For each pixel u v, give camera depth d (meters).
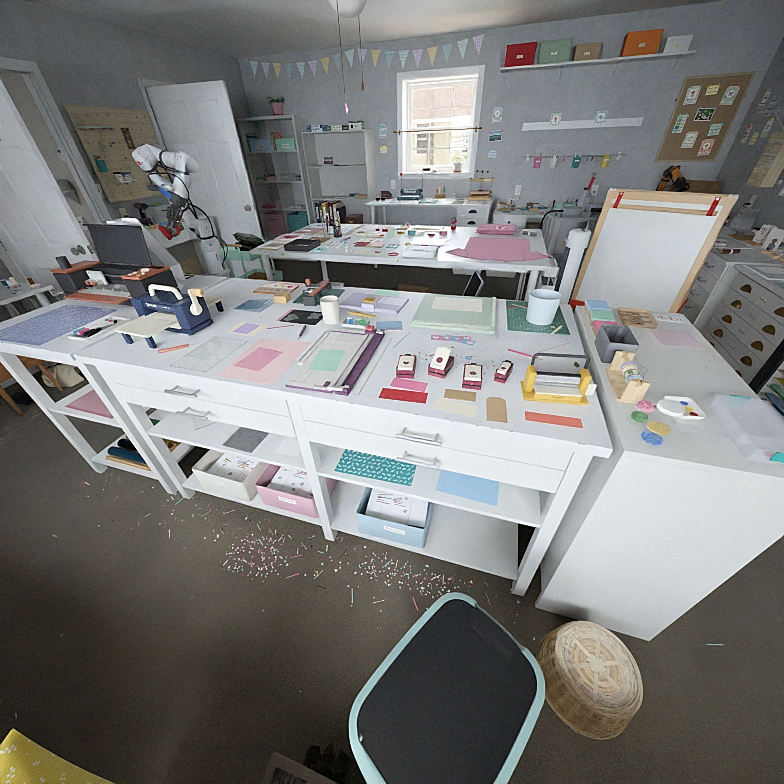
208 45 3.794
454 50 3.757
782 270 2.145
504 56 3.670
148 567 1.514
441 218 4.798
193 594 1.416
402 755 0.619
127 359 1.203
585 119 3.772
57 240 2.428
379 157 4.581
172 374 1.133
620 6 3.097
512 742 0.631
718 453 0.771
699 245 2.299
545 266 2.262
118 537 1.636
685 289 2.412
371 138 4.396
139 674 1.205
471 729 0.644
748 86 3.290
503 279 4.424
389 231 3.048
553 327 1.294
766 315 2.026
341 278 4.660
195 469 1.647
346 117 4.423
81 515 1.742
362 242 2.908
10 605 1.404
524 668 0.719
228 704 1.133
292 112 4.571
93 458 1.899
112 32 3.052
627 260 2.600
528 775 0.987
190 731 1.083
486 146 4.172
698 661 1.186
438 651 0.744
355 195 4.691
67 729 1.096
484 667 0.720
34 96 2.702
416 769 0.605
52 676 1.209
